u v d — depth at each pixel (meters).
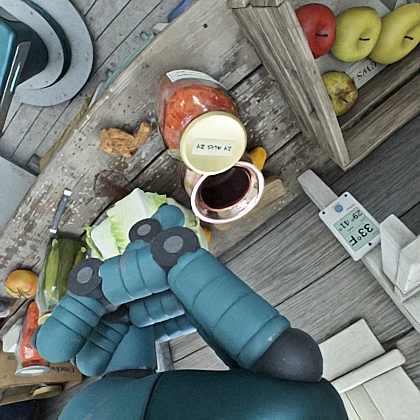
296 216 0.595
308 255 0.529
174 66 0.307
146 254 0.080
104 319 0.089
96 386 0.060
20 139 1.020
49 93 0.903
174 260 0.077
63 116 1.029
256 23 0.241
